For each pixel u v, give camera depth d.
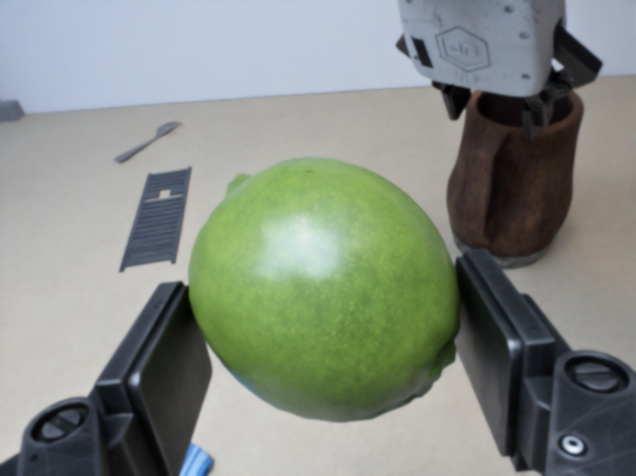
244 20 0.855
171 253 0.594
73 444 0.073
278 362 0.092
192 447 0.390
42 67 0.949
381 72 0.897
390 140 0.760
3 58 0.942
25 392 0.455
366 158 0.725
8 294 0.569
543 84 0.303
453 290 0.103
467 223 0.452
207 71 0.926
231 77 0.930
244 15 0.849
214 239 0.102
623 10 0.787
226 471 0.376
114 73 0.945
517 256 0.494
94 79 0.957
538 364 0.080
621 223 0.551
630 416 0.065
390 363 0.093
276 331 0.091
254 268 0.093
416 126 0.787
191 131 0.864
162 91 0.962
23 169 0.821
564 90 0.315
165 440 0.093
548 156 0.420
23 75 0.964
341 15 0.834
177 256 0.591
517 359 0.081
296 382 0.093
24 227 0.679
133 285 0.558
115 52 0.915
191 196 0.694
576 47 0.289
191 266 0.109
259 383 0.099
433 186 0.649
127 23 0.876
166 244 0.612
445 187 0.644
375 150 0.740
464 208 0.444
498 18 0.266
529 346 0.078
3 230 0.679
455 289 0.104
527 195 0.444
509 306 0.088
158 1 0.845
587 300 0.470
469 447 0.371
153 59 0.918
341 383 0.092
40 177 0.791
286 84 0.930
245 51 0.893
